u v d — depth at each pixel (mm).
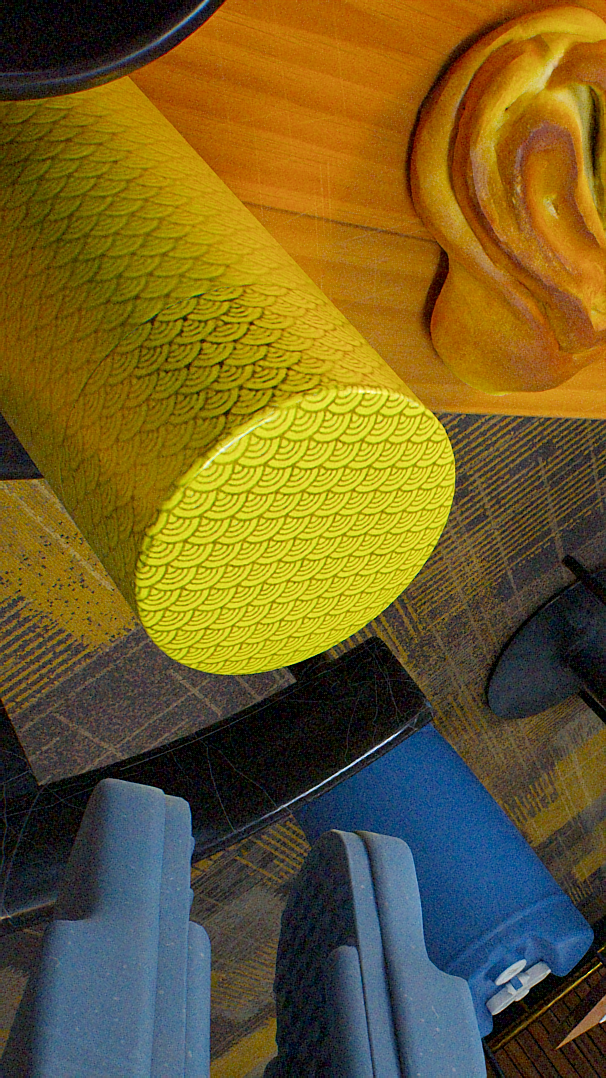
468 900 1816
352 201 349
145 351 199
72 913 115
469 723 2496
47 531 1302
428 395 443
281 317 205
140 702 1668
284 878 2505
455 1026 118
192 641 222
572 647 2430
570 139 332
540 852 3661
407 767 1935
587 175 354
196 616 216
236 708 1846
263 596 224
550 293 377
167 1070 97
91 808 121
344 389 197
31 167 220
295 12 292
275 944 2782
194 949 109
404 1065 110
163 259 208
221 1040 3080
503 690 2419
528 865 1906
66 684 1531
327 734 650
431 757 1973
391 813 1888
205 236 215
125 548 201
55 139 223
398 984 118
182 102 291
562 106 329
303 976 135
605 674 2406
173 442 192
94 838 115
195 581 208
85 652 1505
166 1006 102
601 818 3817
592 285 387
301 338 203
